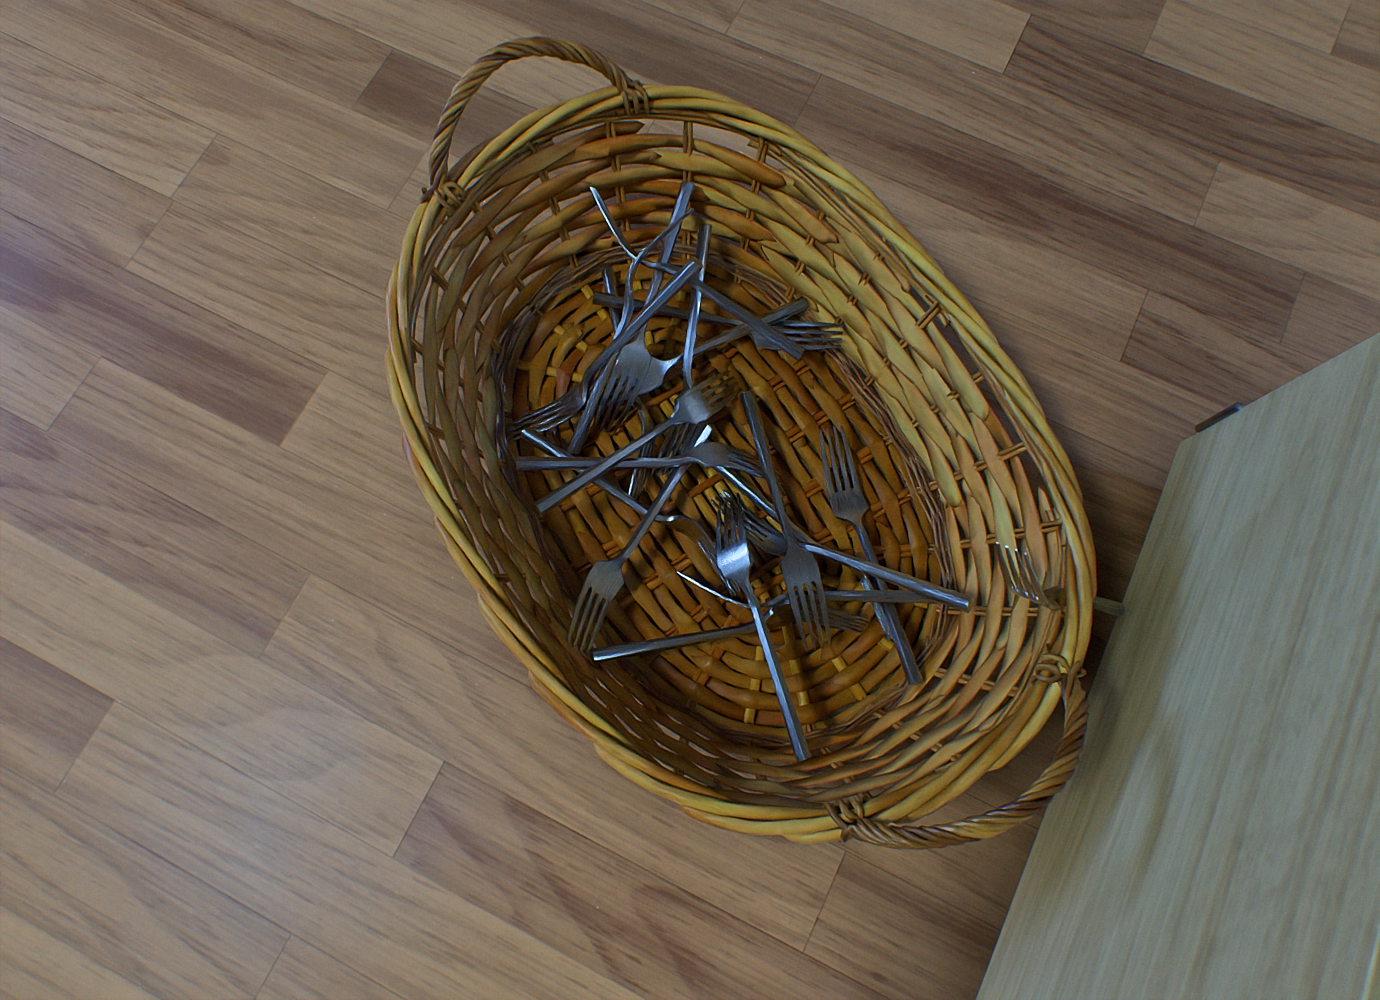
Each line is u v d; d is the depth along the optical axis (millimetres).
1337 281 635
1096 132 669
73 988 513
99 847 533
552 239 591
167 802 540
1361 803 291
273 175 659
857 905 525
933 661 537
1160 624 478
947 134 668
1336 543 366
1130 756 444
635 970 515
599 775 545
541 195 553
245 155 664
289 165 662
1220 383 614
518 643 455
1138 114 673
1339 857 289
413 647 566
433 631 569
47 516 589
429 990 513
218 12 699
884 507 580
